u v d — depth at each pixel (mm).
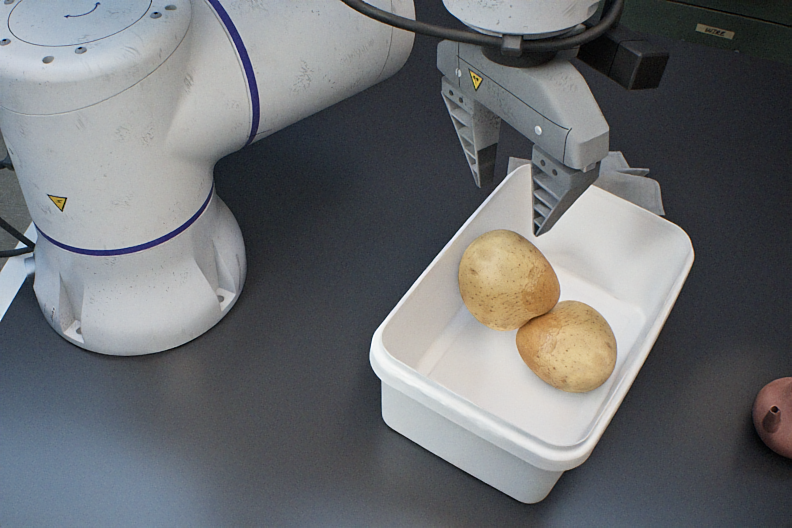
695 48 998
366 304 746
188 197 637
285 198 831
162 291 681
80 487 644
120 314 684
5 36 527
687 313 732
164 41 524
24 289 770
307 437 666
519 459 575
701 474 633
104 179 578
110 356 720
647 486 629
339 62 633
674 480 631
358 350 716
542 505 624
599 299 742
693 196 825
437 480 640
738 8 1348
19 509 634
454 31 441
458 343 715
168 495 639
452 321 730
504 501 627
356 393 690
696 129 894
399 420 645
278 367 708
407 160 861
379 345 596
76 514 631
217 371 707
